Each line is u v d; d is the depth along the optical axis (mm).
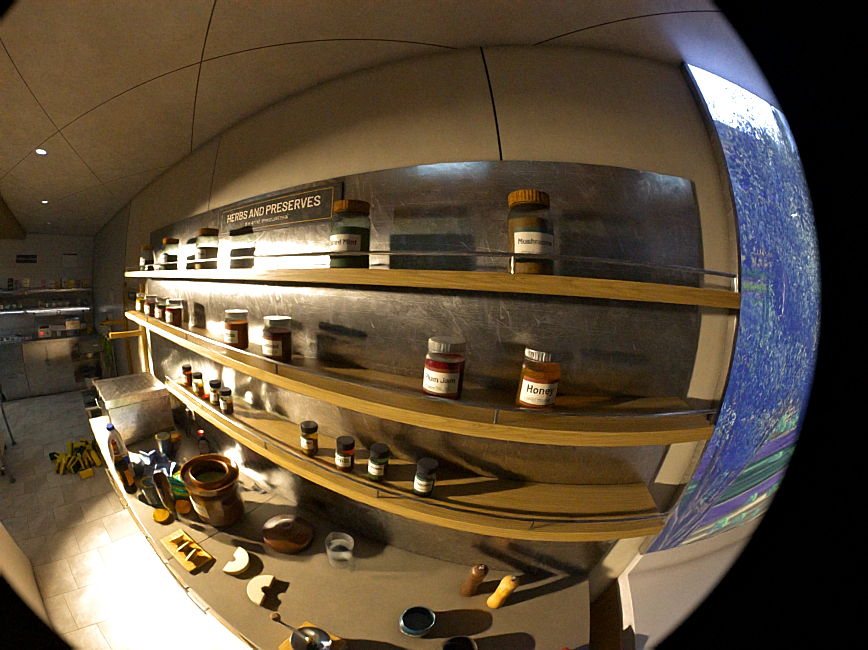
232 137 1059
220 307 1063
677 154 314
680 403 304
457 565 596
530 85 501
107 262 2484
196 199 1197
